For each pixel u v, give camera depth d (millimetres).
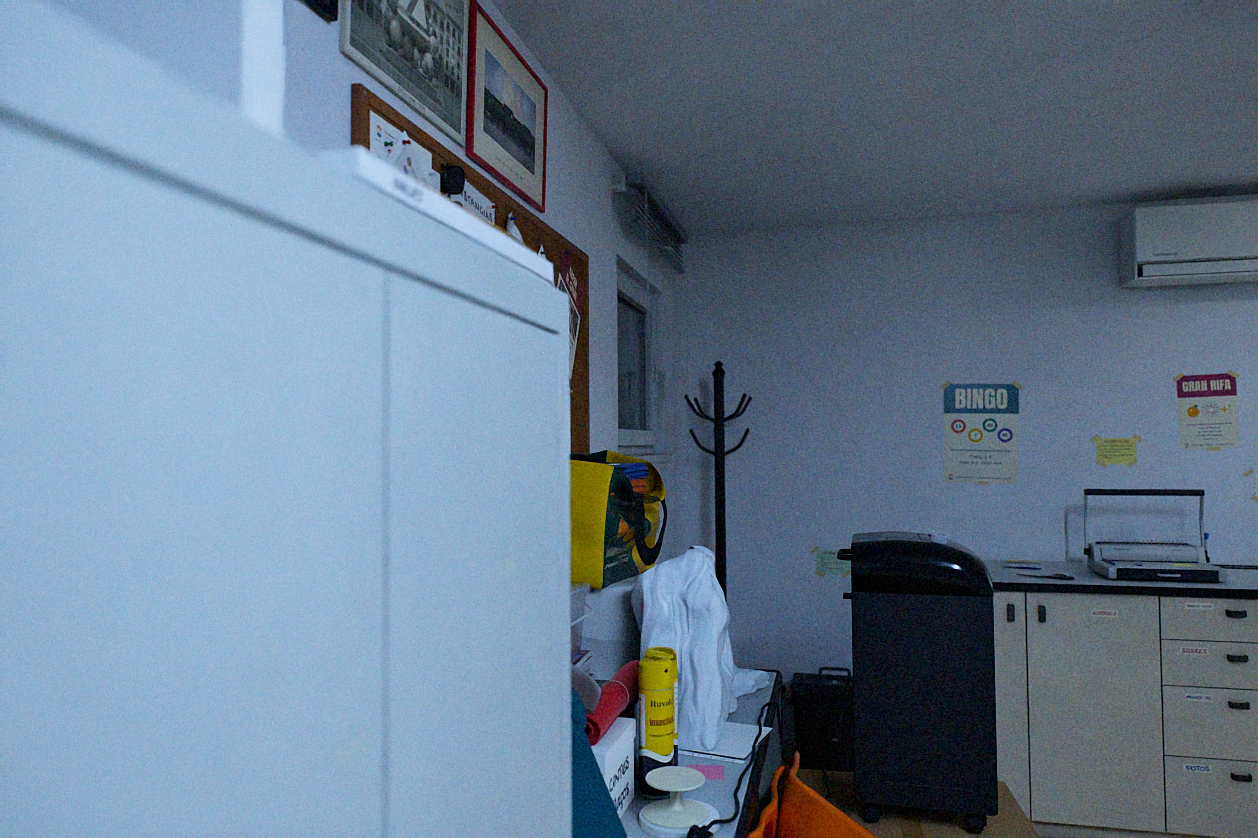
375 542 573
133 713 375
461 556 704
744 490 3835
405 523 613
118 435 369
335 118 1279
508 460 808
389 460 593
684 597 1836
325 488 518
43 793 332
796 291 3808
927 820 1947
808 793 1821
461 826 696
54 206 341
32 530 329
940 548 1920
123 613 370
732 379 3864
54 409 339
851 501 3722
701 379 3898
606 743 1454
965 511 3609
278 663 472
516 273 836
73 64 350
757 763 1743
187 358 409
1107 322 3501
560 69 2217
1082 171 3087
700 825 1428
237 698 440
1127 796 2903
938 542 1944
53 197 340
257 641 455
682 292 3933
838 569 3725
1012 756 2994
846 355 3747
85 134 356
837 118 2566
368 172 685
